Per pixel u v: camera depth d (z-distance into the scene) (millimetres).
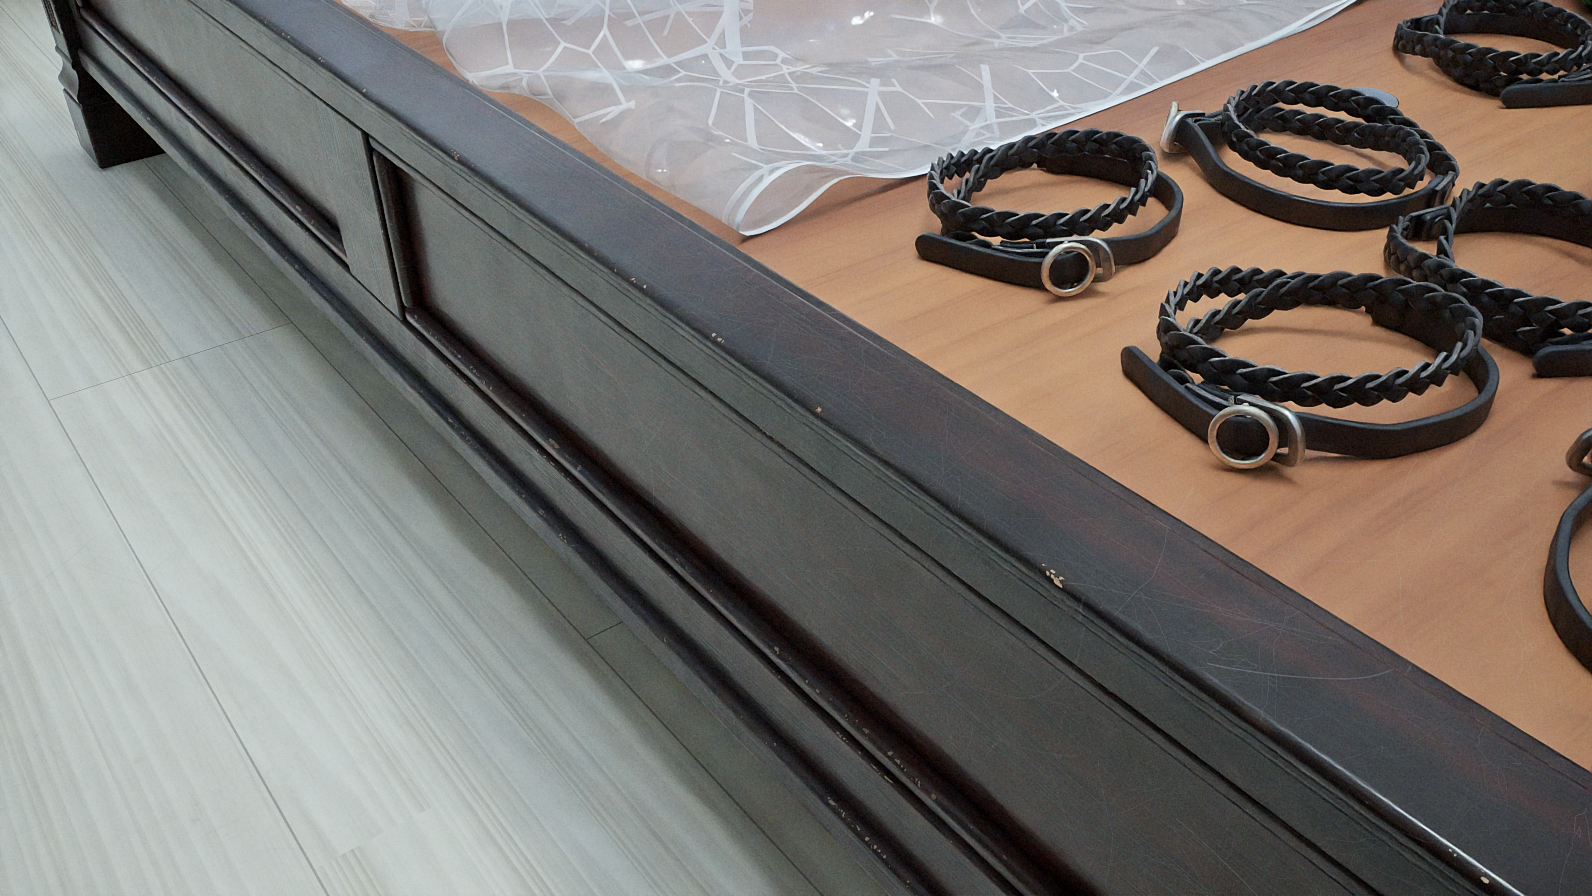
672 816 716
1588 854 284
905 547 459
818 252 554
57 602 864
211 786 738
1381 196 589
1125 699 389
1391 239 531
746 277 499
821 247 558
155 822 718
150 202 1357
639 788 732
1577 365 465
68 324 1157
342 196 831
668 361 555
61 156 1456
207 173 1101
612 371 628
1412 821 292
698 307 481
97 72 1314
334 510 938
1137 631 342
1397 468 427
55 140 1493
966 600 459
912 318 509
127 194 1373
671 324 497
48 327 1154
